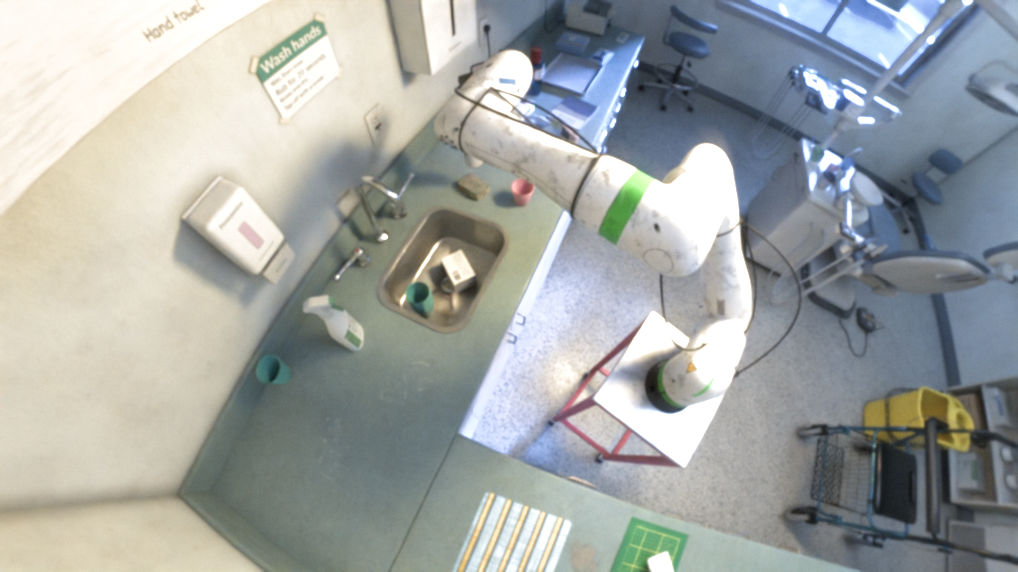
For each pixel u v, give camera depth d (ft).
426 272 3.866
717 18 7.601
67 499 1.202
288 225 2.499
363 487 2.490
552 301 6.366
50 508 1.107
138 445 1.628
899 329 6.449
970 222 6.210
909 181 8.035
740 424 5.477
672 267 1.573
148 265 1.467
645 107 9.144
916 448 4.670
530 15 4.944
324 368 2.891
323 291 3.199
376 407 2.782
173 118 1.309
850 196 4.448
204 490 2.236
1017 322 4.584
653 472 5.134
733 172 8.227
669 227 1.503
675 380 2.478
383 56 2.614
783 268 6.526
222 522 2.016
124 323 1.407
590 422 5.477
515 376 5.761
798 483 4.979
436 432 2.729
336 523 2.340
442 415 2.791
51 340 1.049
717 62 8.699
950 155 6.344
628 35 5.745
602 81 4.937
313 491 2.432
